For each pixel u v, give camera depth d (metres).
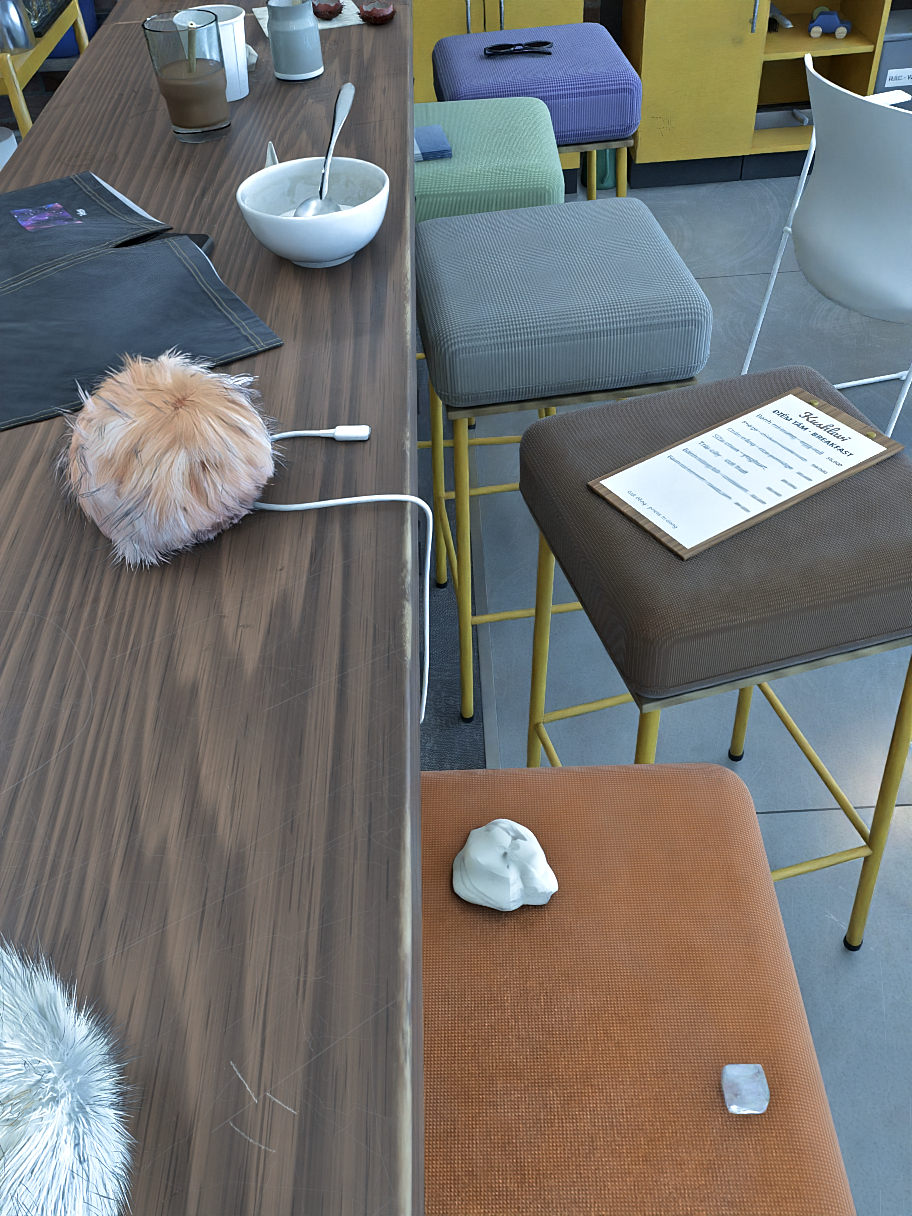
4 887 0.452
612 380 1.466
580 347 1.424
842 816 1.706
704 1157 0.645
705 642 1.013
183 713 0.518
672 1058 0.687
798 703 1.880
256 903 0.439
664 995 0.717
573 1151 0.651
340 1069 0.388
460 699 1.931
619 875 0.785
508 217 1.625
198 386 0.595
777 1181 0.635
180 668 0.540
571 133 2.124
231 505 0.587
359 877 0.445
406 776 0.483
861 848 1.394
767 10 3.113
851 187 1.937
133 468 0.558
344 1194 0.358
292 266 0.863
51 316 0.814
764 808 1.724
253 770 0.490
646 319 1.417
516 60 2.151
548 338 1.412
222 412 0.584
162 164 1.037
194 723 0.513
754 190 3.444
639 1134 0.656
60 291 0.836
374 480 0.647
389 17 1.327
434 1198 0.637
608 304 1.419
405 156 1.018
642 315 1.417
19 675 0.543
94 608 0.577
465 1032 0.706
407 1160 0.365
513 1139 0.657
